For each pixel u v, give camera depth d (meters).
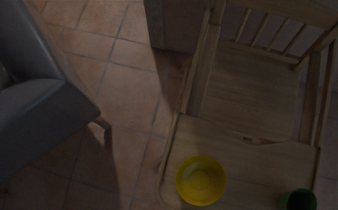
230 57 1.044
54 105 0.897
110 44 1.655
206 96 1.009
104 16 1.700
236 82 1.021
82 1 1.728
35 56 0.867
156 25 1.396
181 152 0.767
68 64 1.042
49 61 0.855
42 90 0.834
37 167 1.488
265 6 0.732
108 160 1.500
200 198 0.722
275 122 0.987
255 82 1.021
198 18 1.260
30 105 0.824
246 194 0.740
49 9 1.717
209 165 0.741
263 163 0.759
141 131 1.536
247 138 0.805
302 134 0.791
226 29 1.287
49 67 0.852
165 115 1.556
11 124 0.823
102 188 1.465
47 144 1.128
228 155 0.764
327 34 0.758
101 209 1.439
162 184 0.747
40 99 0.831
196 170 0.750
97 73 1.613
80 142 1.522
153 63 1.626
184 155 0.765
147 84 1.597
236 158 0.762
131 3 1.720
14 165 1.087
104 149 1.513
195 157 0.724
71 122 1.093
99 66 1.623
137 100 1.576
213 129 0.781
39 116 0.891
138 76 1.608
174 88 1.592
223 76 1.027
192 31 1.383
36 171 1.483
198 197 0.724
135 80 1.603
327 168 1.484
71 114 1.029
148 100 1.576
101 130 1.537
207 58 0.844
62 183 1.469
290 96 1.009
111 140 1.525
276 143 0.772
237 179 0.749
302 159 0.760
